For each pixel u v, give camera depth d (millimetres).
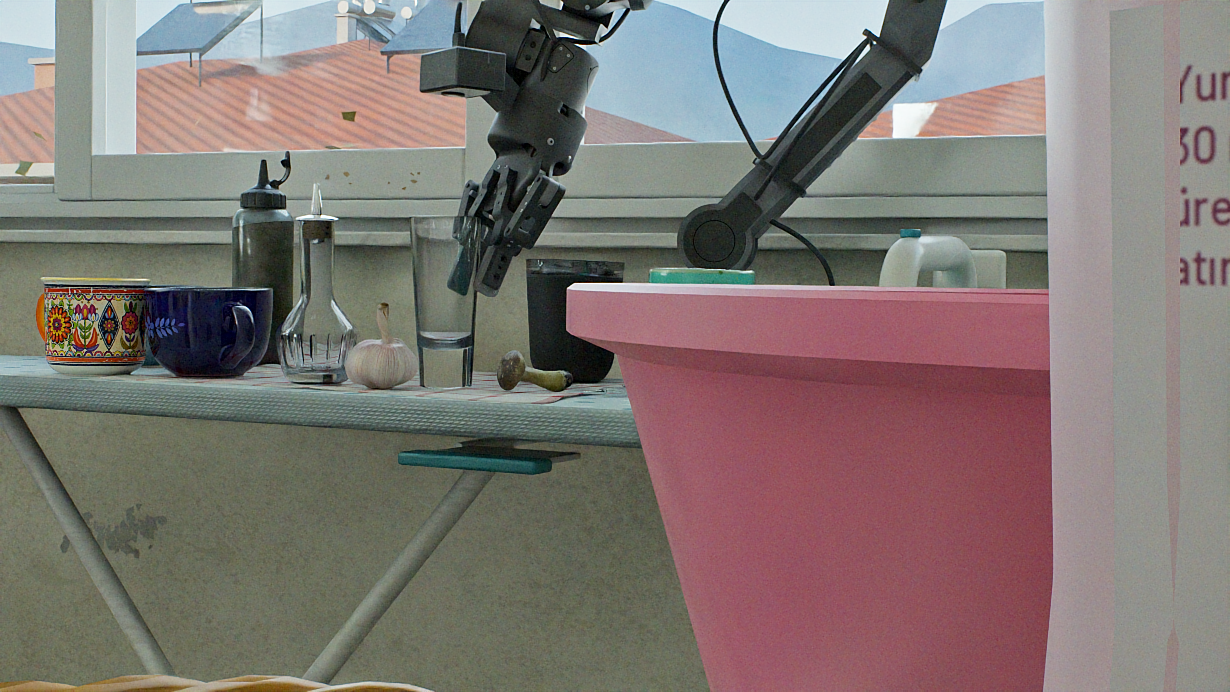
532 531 1781
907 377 236
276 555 1929
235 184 1938
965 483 239
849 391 250
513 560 1792
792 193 1476
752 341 251
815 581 270
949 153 1572
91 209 2029
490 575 1805
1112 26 138
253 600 1946
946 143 1573
